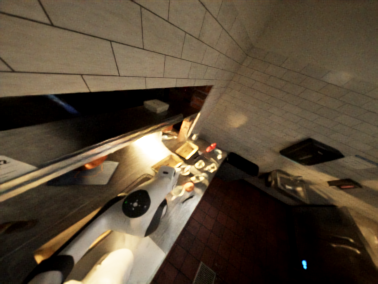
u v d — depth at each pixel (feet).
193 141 4.185
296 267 4.101
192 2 0.854
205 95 2.790
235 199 5.644
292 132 3.404
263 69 2.755
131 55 0.802
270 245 4.506
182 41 1.039
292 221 5.609
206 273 3.419
